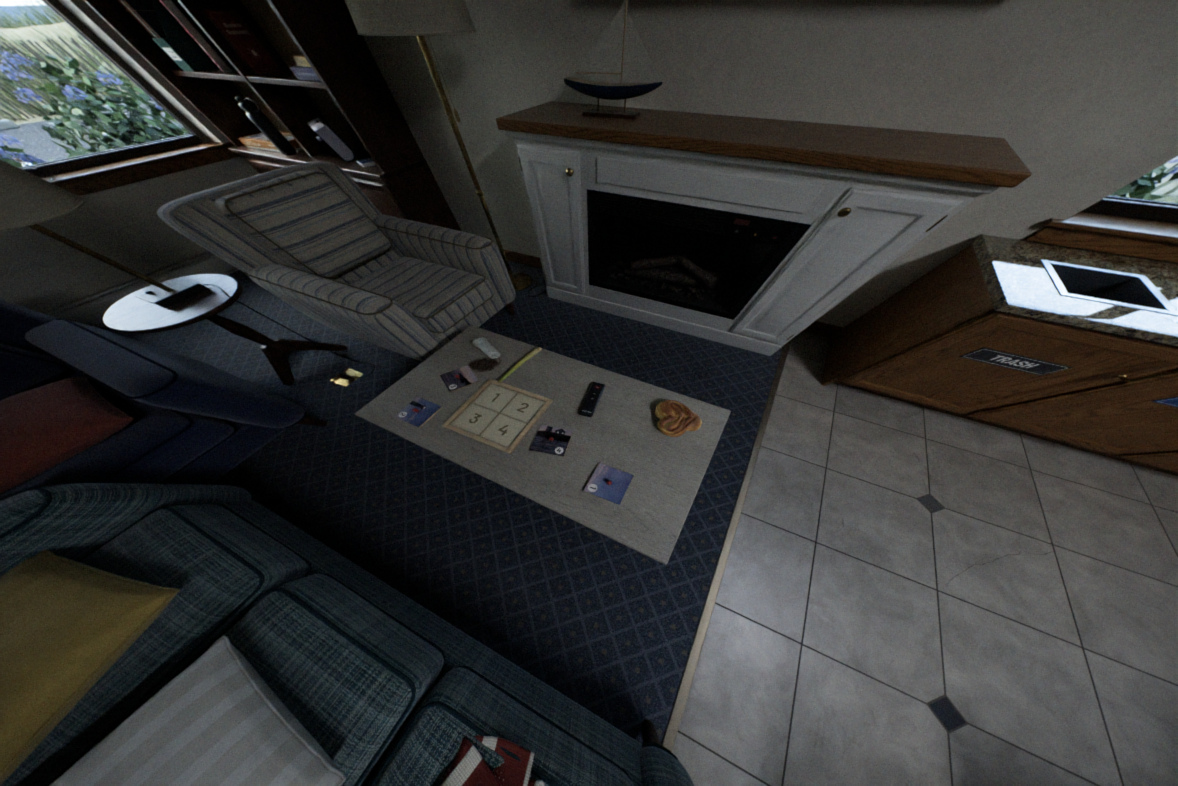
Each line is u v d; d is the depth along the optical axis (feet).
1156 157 2.403
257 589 2.093
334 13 3.579
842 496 3.668
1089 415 3.250
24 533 1.963
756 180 2.837
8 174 2.287
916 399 4.044
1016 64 2.272
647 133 2.775
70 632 1.650
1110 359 2.650
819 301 3.740
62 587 1.814
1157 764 2.376
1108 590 3.070
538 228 4.472
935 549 3.310
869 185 2.559
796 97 2.874
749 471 3.862
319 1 3.439
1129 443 3.377
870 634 2.873
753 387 4.705
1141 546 3.312
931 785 2.321
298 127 5.093
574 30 3.053
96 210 5.052
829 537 3.391
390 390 3.063
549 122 3.050
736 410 4.445
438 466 3.945
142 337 5.523
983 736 2.472
